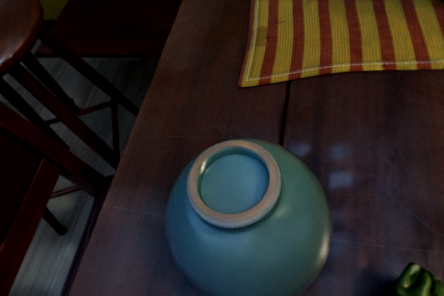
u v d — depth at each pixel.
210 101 0.298
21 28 0.639
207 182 0.184
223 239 0.173
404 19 0.305
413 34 0.294
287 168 0.189
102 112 1.378
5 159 0.471
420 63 0.276
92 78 0.967
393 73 0.277
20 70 0.663
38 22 0.661
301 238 0.178
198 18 0.363
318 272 0.203
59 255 1.080
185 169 0.208
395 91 0.268
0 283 0.463
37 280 1.049
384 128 0.252
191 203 0.172
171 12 1.145
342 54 0.296
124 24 1.159
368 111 0.263
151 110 0.305
